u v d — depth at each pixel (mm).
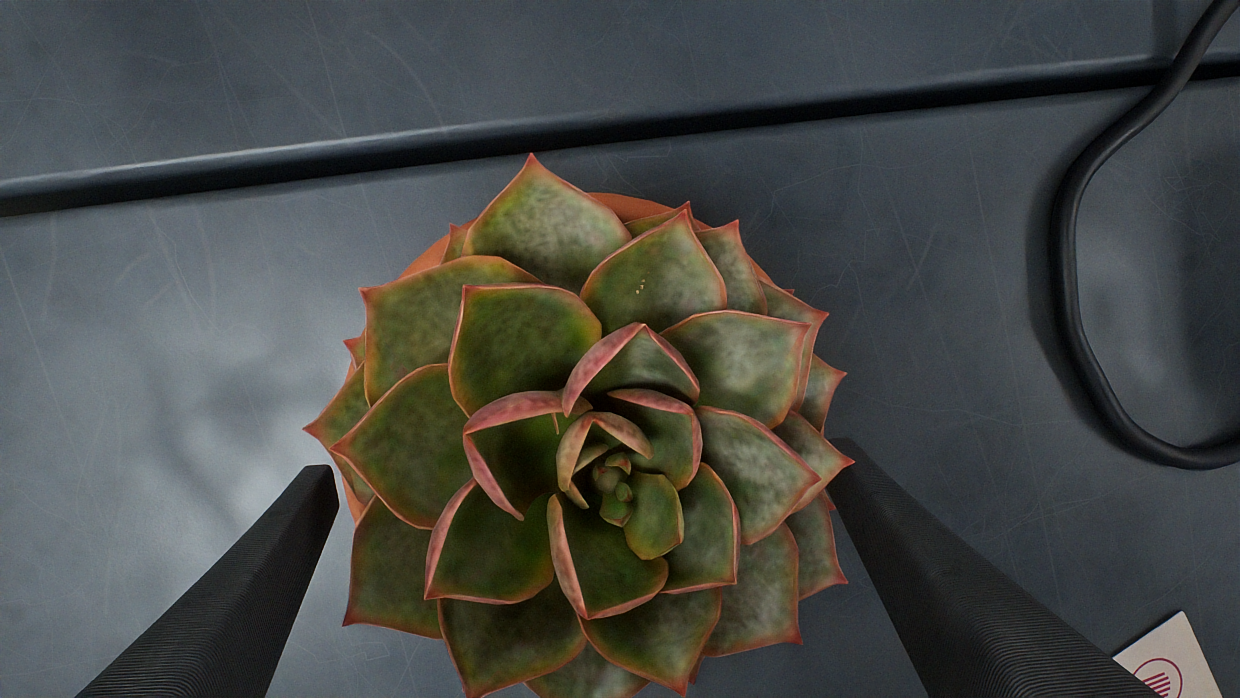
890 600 86
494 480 80
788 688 200
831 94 192
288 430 179
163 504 177
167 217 173
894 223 196
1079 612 210
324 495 98
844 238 194
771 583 93
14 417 171
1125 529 210
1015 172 199
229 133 173
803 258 193
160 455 176
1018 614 69
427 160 198
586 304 93
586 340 95
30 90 167
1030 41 198
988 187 198
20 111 167
